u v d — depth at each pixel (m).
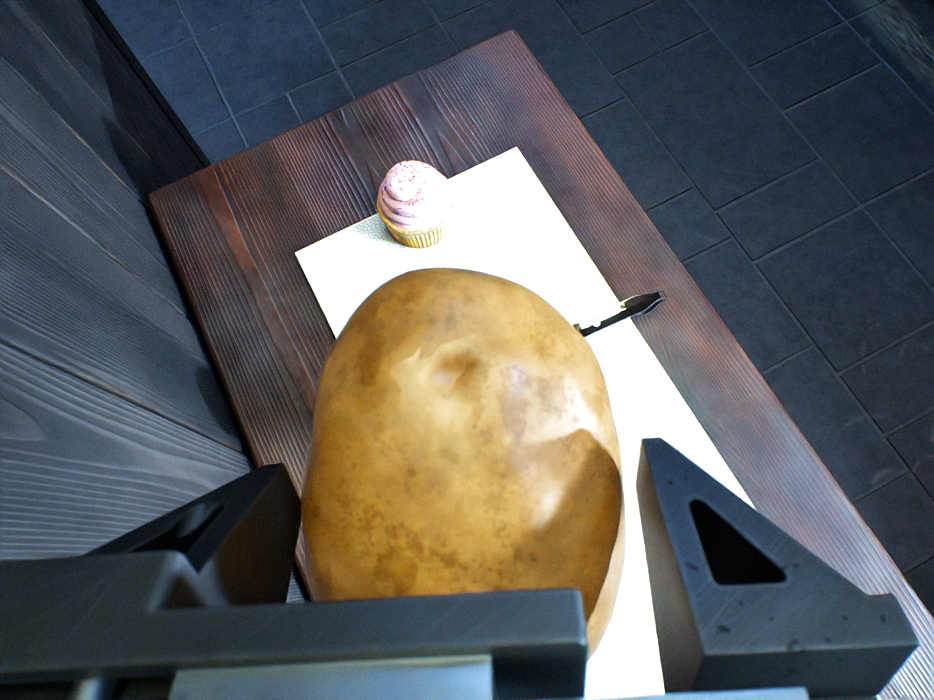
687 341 0.505
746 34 1.679
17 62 0.439
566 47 1.697
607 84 1.652
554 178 0.558
